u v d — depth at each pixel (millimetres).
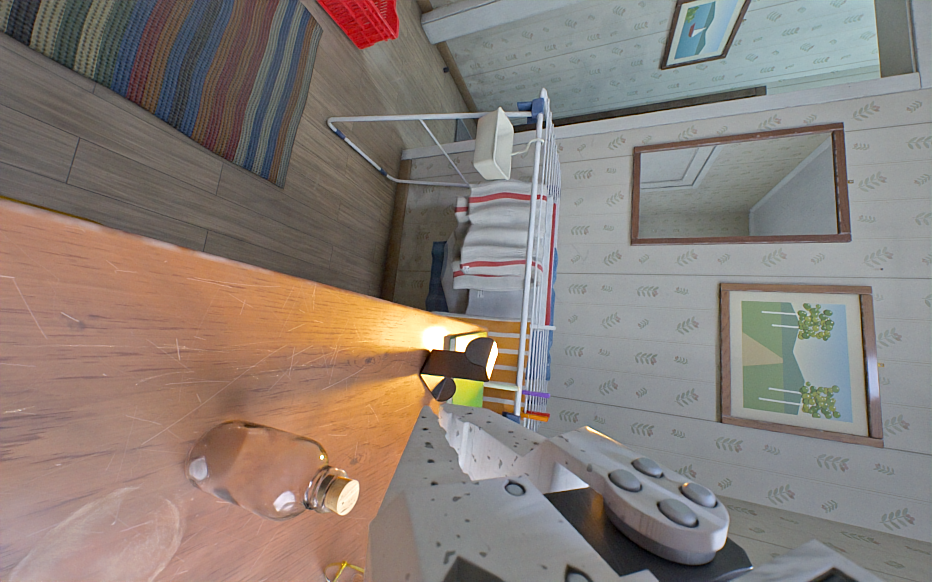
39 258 128
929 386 945
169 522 172
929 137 1036
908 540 894
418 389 415
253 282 208
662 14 1809
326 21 1290
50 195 661
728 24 1816
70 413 137
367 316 315
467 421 111
